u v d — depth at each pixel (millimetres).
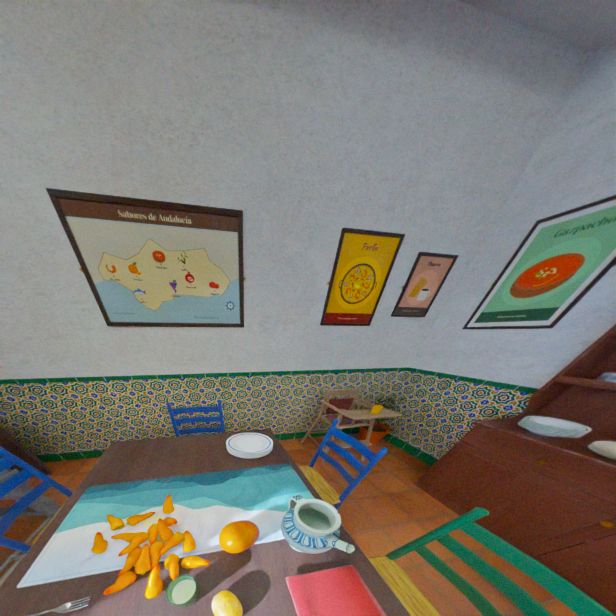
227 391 1886
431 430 1972
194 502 771
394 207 1224
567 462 974
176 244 1154
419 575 1117
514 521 1185
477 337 1545
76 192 965
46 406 1665
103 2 710
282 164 1031
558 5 836
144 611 471
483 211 1317
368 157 1068
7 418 1674
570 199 1092
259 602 488
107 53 770
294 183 1083
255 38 802
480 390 1571
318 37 824
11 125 831
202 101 873
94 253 1119
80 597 495
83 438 1950
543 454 1041
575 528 980
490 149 1131
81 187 967
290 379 1924
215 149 963
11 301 1196
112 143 902
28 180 927
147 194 1017
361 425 1851
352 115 968
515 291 1323
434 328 1813
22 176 917
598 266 1044
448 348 1736
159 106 862
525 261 1265
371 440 2345
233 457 1053
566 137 1075
